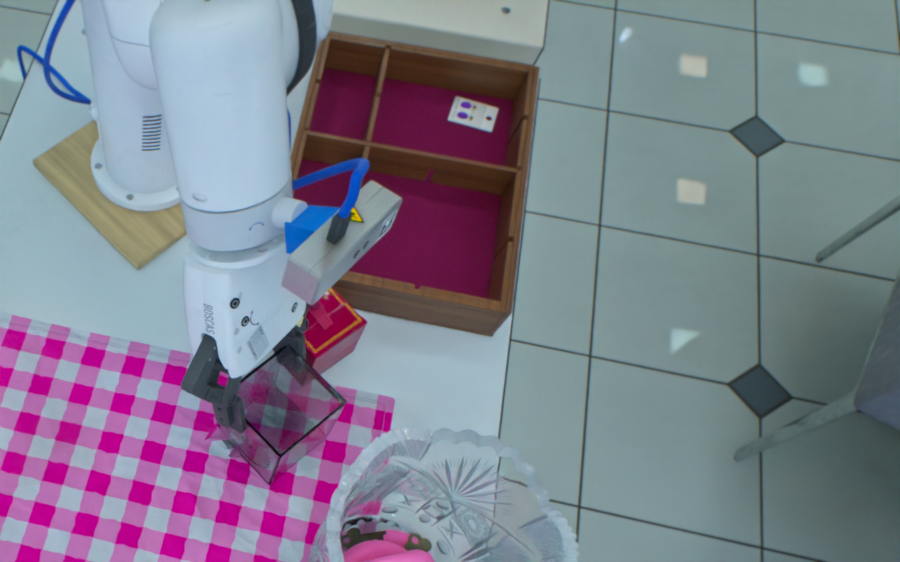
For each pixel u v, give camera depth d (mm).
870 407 1206
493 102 747
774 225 1703
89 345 667
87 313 680
